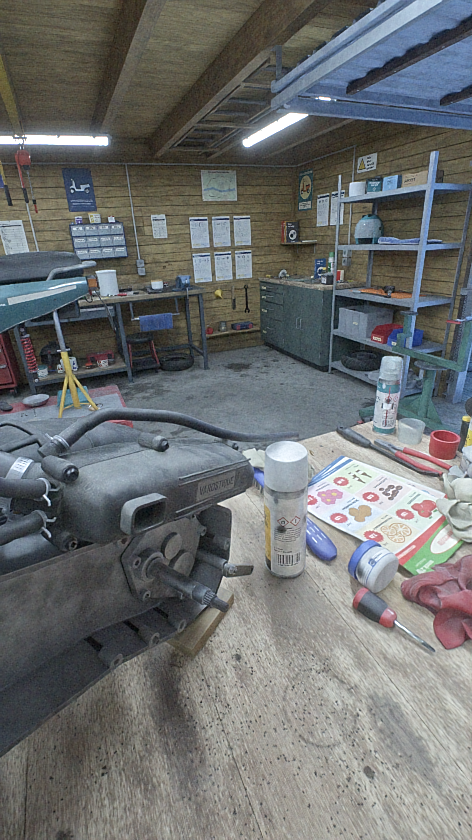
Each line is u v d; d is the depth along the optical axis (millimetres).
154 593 469
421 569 573
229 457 388
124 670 468
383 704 418
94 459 296
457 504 654
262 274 4807
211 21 1785
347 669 455
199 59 2167
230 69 2037
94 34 1831
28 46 1893
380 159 3318
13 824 339
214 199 4241
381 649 475
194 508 340
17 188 3513
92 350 4338
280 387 3682
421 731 392
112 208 3884
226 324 4872
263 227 4584
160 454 331
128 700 436
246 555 632
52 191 3629
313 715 412
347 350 4020
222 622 522
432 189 2480
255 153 4221
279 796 351
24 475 268
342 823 331
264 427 2925
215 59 2166
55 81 2326
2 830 336
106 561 406
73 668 363
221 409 3276
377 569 523
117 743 397
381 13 1116
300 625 512
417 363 2439
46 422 380
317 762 374
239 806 346
